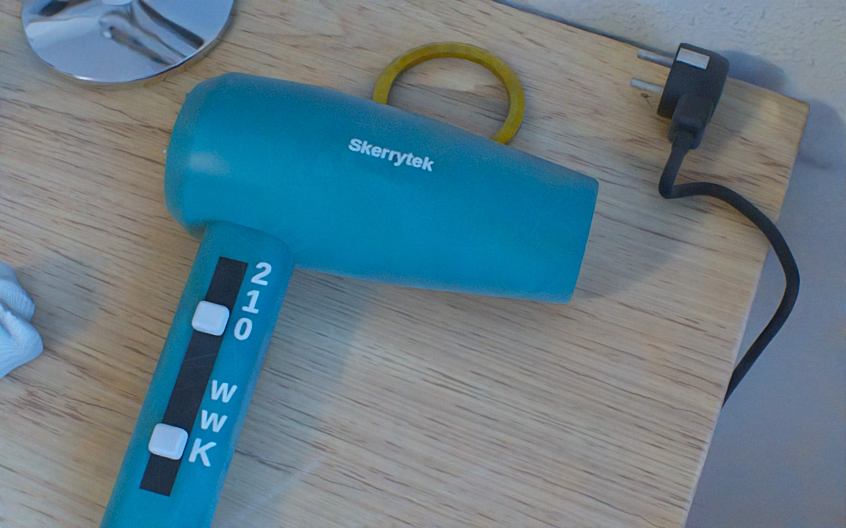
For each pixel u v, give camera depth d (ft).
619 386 1.531
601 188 1.684
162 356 1.400
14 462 1.469
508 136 1.700
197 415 1.361
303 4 1.853
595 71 1.791
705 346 1.560
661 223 1.656
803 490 3.170
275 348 1.553
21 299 1.529
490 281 1.461
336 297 1.592
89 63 1.759
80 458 1.473
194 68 1.787
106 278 1.603
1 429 1.491
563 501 1.452
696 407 1.517
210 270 1.432
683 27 1.827
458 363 1.545
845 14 1.666
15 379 1.526
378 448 1.485
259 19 1.837
